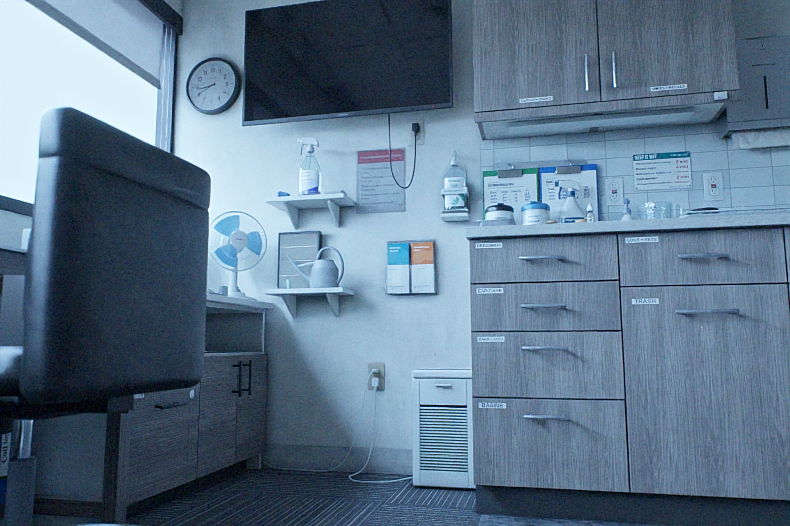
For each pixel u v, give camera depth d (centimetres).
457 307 258.8
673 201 244.3
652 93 219.4
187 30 307.3
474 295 197.7
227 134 294.6
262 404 266.5
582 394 186.5
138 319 120.9
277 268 279.9
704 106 227.9
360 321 267.8
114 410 121.2
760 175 238.2
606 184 250.7
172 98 301.6
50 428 181.8
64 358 103.1
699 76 216.4
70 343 104.3
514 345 192.9
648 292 185.8
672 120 236.0
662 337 183.3
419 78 261.8
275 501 211.5
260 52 281.2
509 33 234.4
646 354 183.7
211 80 297.6
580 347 188.3
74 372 104.9
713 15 217.9
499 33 235.3
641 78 220.9
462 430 227.8
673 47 219.7
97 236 110.9
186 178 138.1
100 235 111.6
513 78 231.8
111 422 168.3
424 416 231.7
